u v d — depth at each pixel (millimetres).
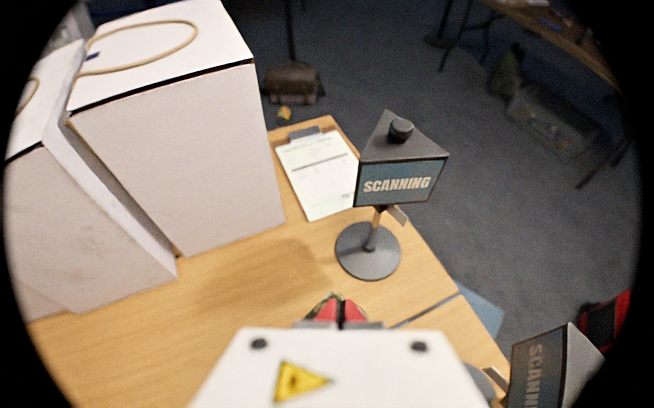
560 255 1414
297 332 91
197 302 589
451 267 1393
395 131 360
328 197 748
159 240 590
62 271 445
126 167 408
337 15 3348
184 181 476
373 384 67
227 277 623
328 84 2377
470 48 2847
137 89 332
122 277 532
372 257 633
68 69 383
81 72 354
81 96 328
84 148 386
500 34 3137
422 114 2127
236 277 623
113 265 494
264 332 91
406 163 370
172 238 576
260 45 2853
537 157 1860
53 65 404
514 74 2160
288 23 2155
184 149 430
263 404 61
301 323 108
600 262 1377
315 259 647
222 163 482
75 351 515
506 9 1645
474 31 3144
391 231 681
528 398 246
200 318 569
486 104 2222
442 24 2740
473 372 493
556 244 1455
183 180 474
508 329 1204
